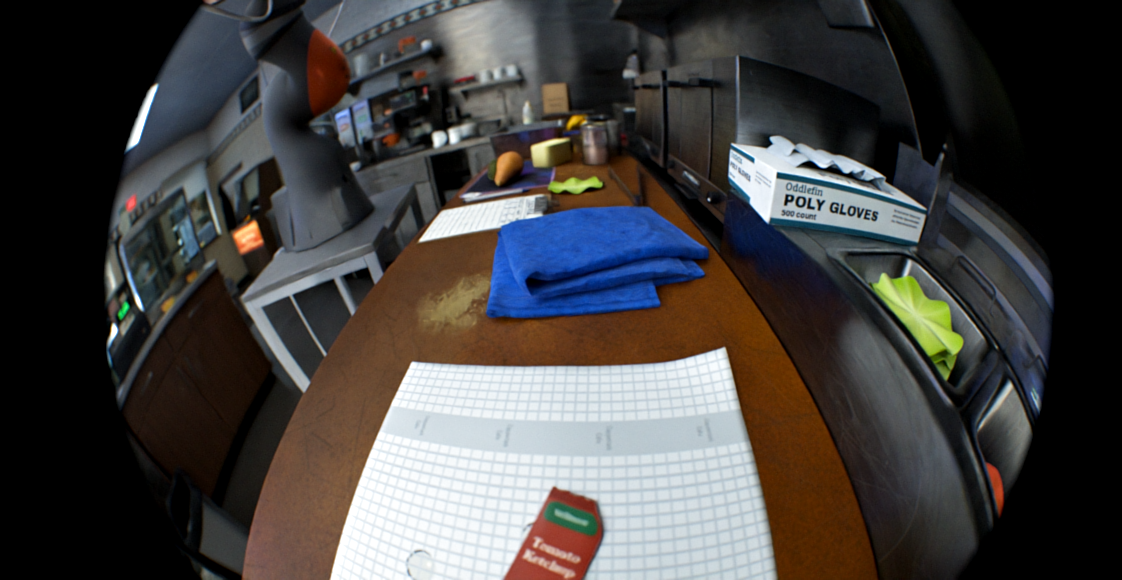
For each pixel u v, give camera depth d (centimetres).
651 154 68.4
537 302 30.1
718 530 12.6
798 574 8.6
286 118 35.2
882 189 19.9
